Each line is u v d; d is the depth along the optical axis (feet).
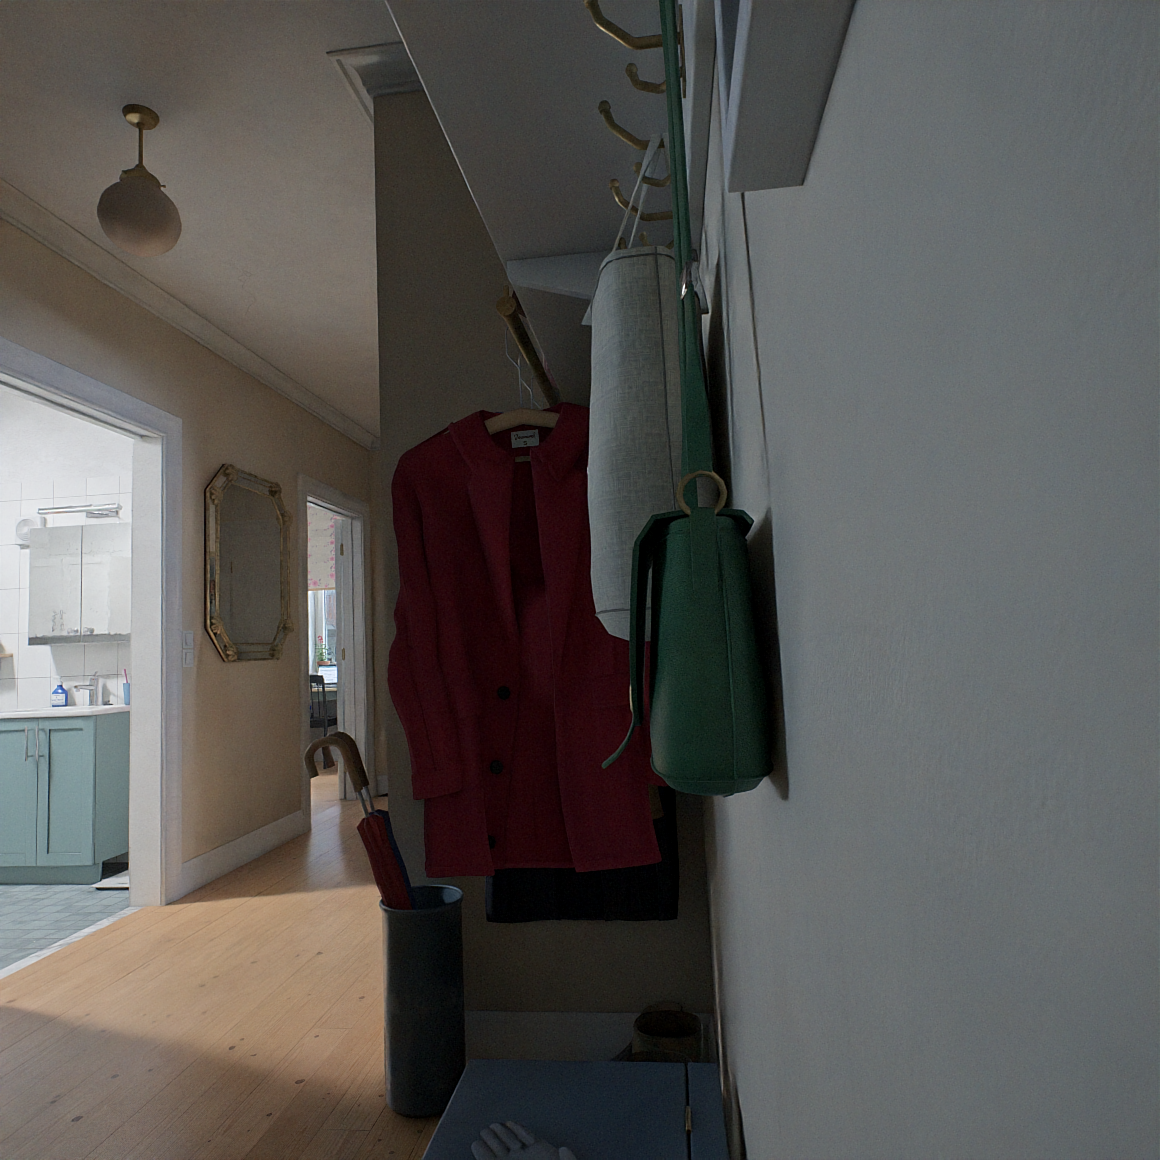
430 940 6.015
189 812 12.107
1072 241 0.353
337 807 18.119
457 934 6.196
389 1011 6.041
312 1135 5.756
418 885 6.629
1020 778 0.435
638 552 1.468
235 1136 5.783
